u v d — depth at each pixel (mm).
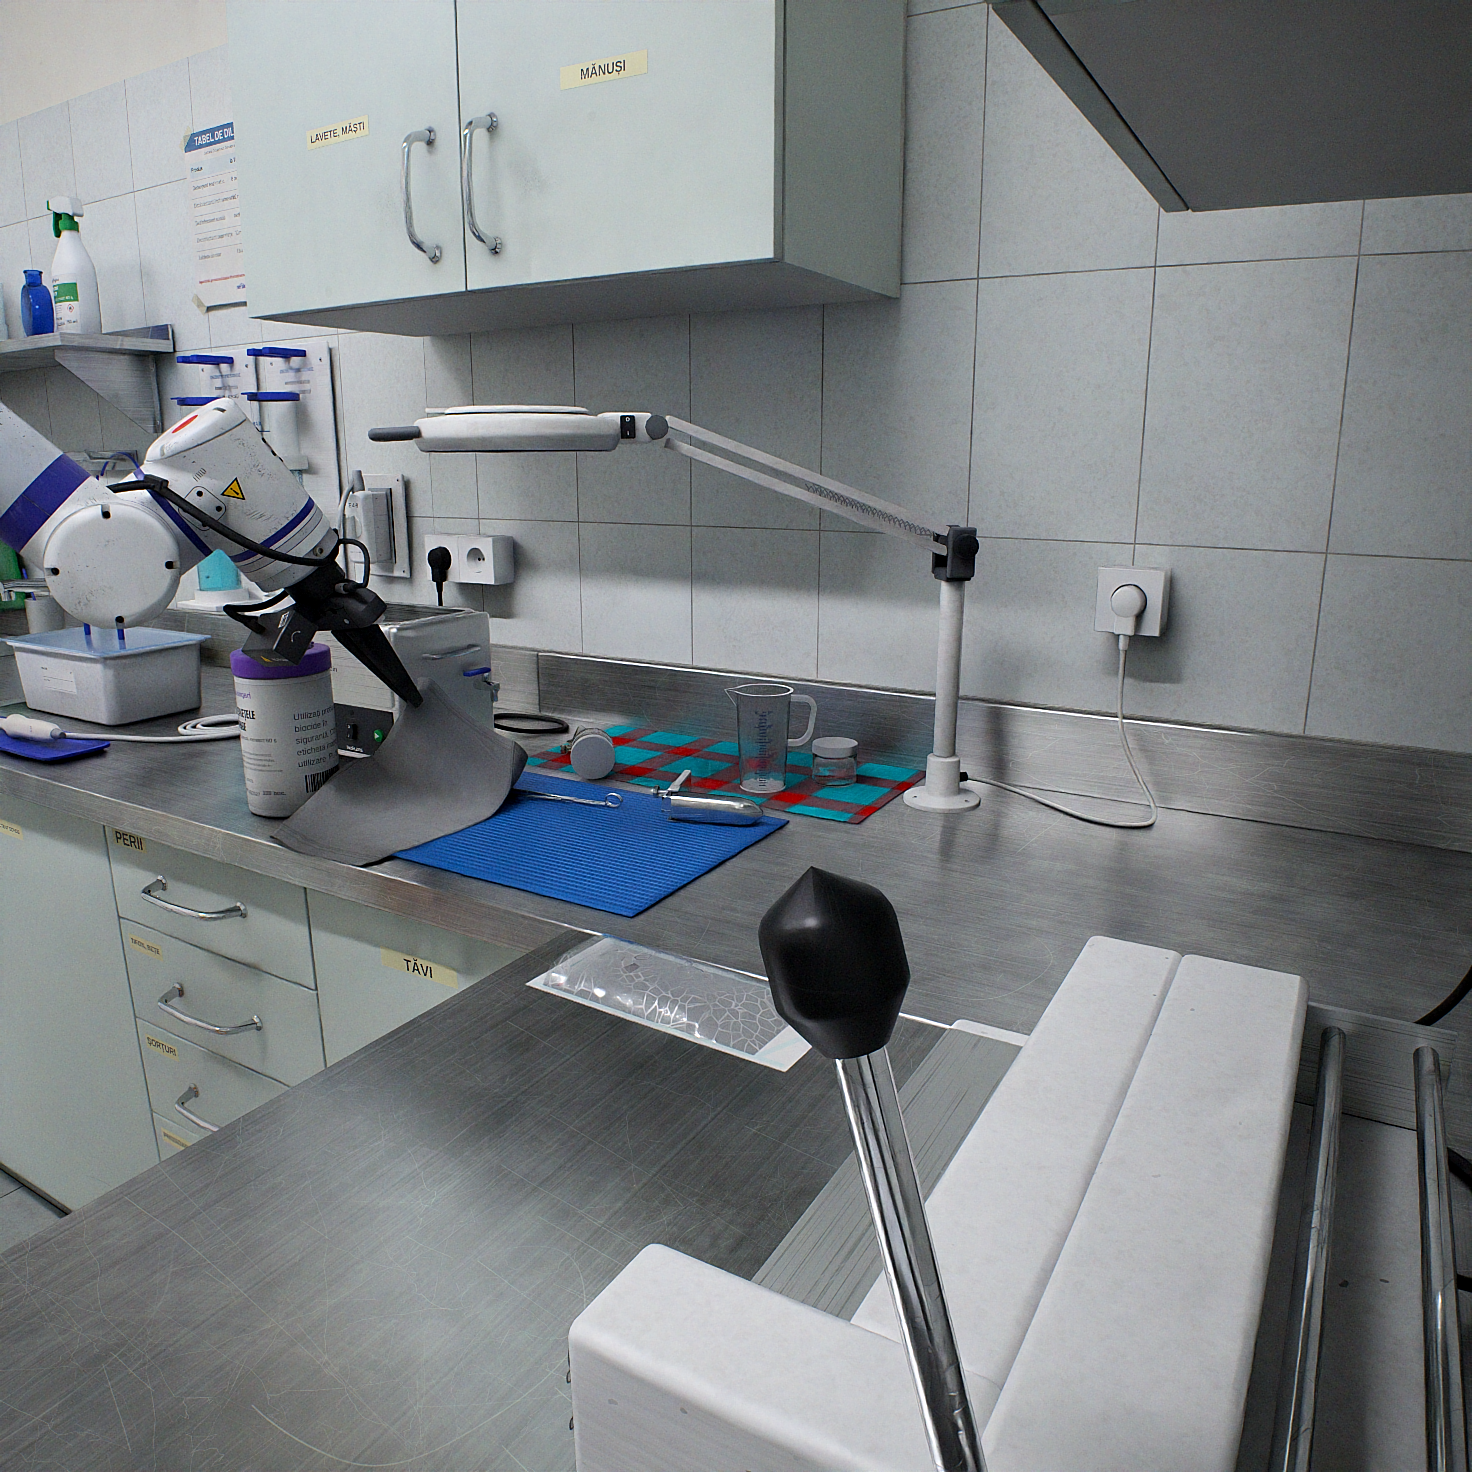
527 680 1707
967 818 1219
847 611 1430
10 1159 1791
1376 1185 499
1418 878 1036
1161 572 1171
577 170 1116
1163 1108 440
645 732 1594
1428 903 977
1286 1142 423
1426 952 878
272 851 1138
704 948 897
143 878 1355
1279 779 1182
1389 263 1046
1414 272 1037
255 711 1182
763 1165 619
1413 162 649
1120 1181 395
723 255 1054
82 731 1606
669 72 1040
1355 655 1139
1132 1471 277
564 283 1177
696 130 1039
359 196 1274
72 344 1839
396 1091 690
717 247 1055
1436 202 1015
